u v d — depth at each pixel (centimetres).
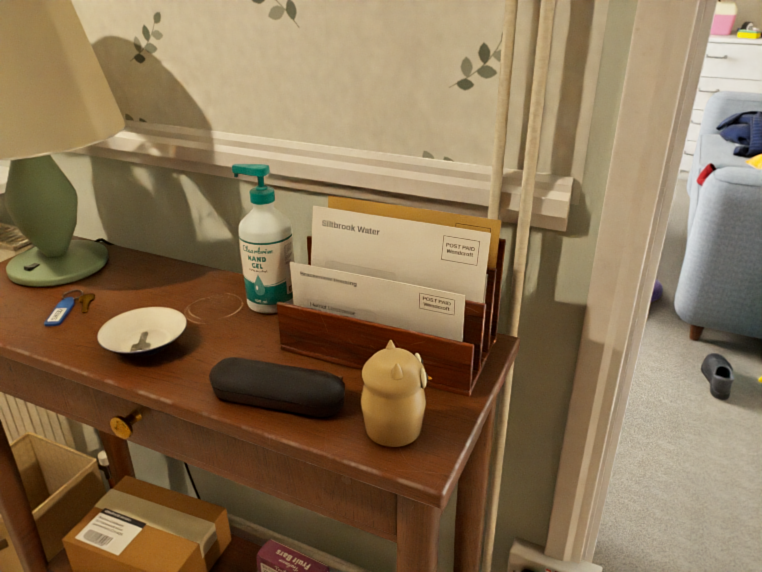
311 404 67.6
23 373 87.8
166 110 100.4
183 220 109.4
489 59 75.7
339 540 129.7
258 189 82.7
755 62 333.8
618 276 78.9
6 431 150.1
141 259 104.7
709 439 178.2
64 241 98.5
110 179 112.8
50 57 81.3
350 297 75.4
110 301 92.2
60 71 82.4
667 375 204.9
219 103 95.4
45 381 86.2
